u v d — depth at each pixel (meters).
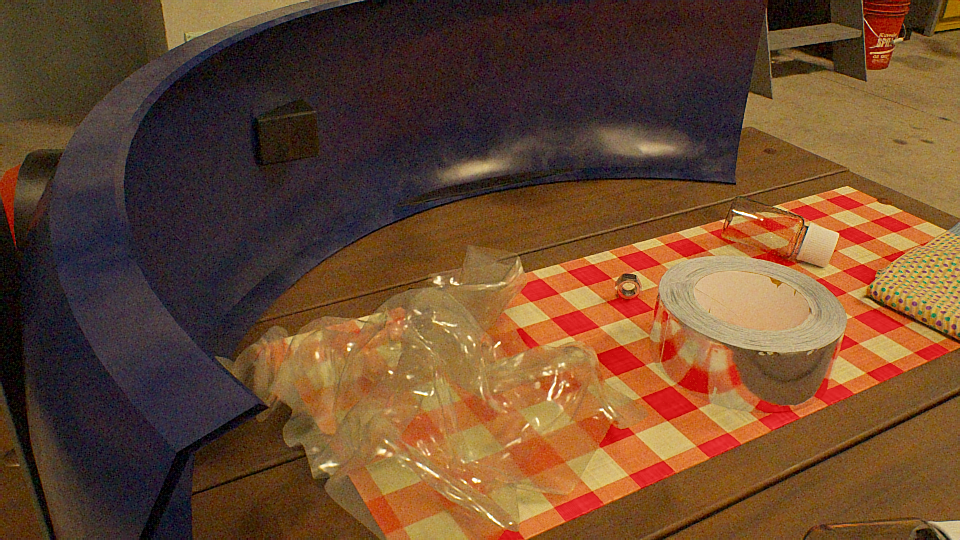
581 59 0.833
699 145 0.879
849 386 0.564
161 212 0.543
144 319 0.245
